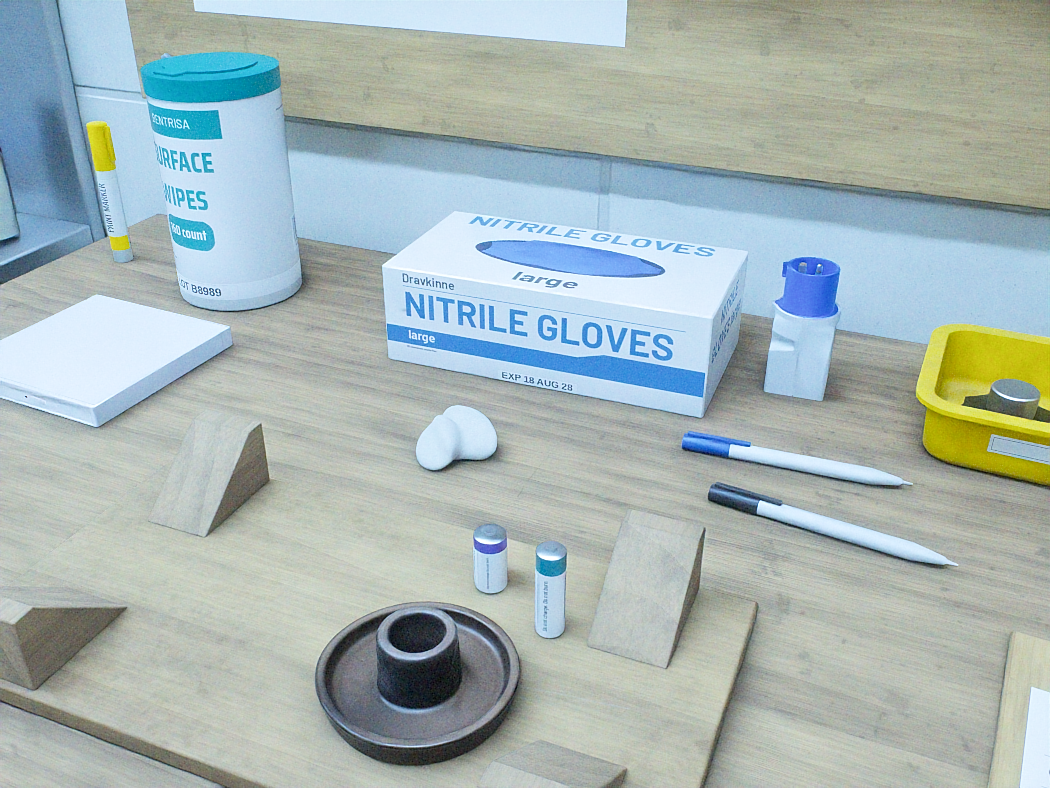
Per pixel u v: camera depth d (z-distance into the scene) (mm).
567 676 472
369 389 732
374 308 852
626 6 758
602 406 711
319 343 795
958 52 685
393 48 850
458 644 449
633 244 771
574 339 705
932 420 641
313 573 536
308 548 554
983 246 754
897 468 644
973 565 561
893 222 772
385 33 846
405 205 939
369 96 879
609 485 628
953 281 774
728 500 603
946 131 710
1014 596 539
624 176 841
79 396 689
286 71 901
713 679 470
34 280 902
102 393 693
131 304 819
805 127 747
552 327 707
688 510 605
